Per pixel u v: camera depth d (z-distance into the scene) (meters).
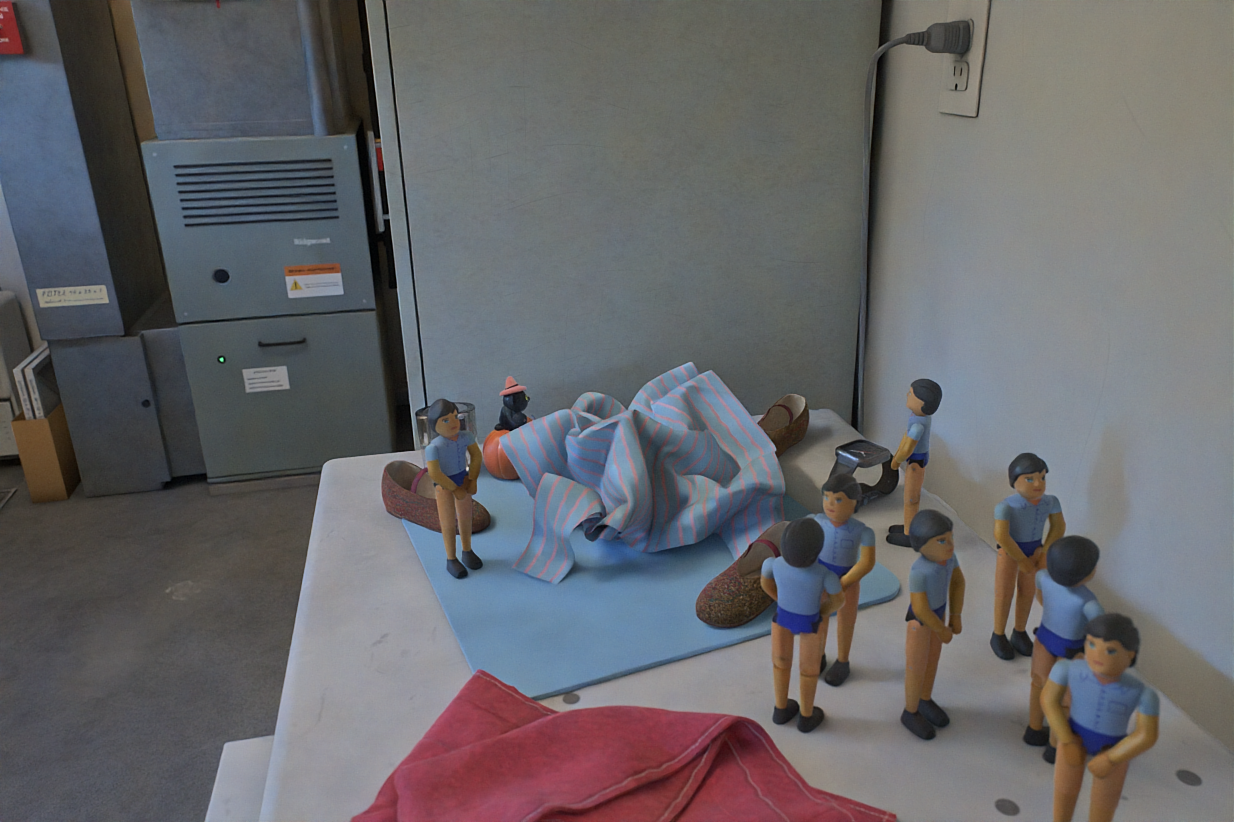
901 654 0.695
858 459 0.881
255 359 2.778
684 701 0.651
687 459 0.866
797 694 0.656
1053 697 0.496
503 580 0.792
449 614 0.748
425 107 1.030
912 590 0.577
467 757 0.553
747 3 1.061
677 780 0.568
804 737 0.616
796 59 1.094
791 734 0.619
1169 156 0.723
